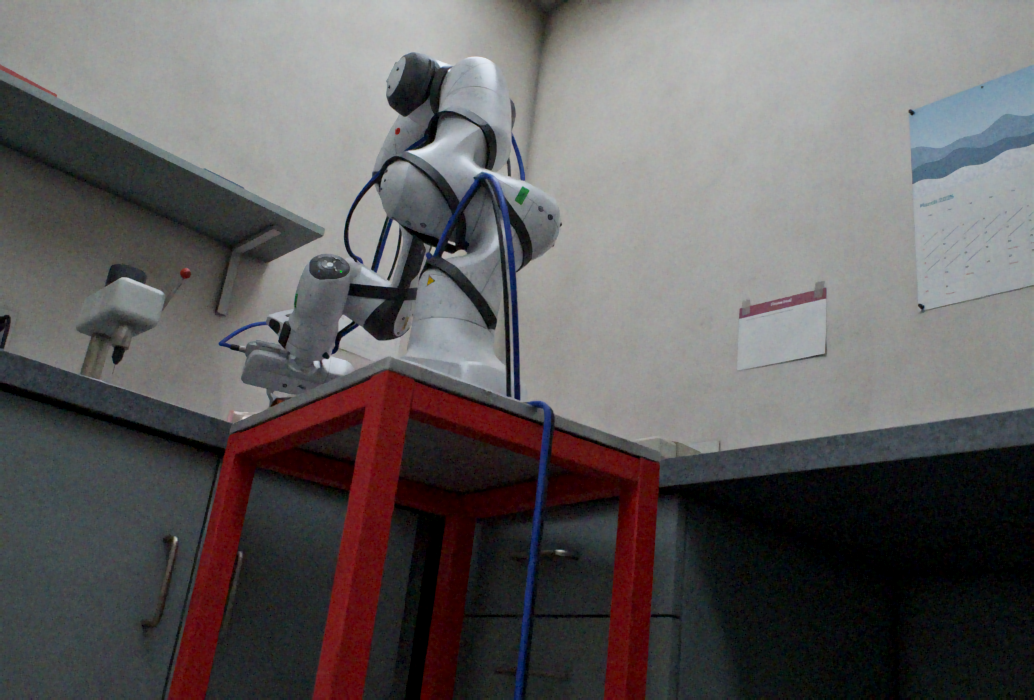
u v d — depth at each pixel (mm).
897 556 1461
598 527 1320
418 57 1546
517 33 2894
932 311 1740
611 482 1163
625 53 2649
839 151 2012
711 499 1269
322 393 1086
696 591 1226
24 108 1676
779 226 2059
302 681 1352
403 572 1505
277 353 1763
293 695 1339
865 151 1965
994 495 1106
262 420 1209
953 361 1680
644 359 2209
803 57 2173
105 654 1180
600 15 2795
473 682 1391
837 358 1848
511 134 1559
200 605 1184
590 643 1262
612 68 2668
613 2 2770
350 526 932
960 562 1450
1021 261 1653
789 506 1257
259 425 1215
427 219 1306
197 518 1293
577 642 1278
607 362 2292
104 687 1172
